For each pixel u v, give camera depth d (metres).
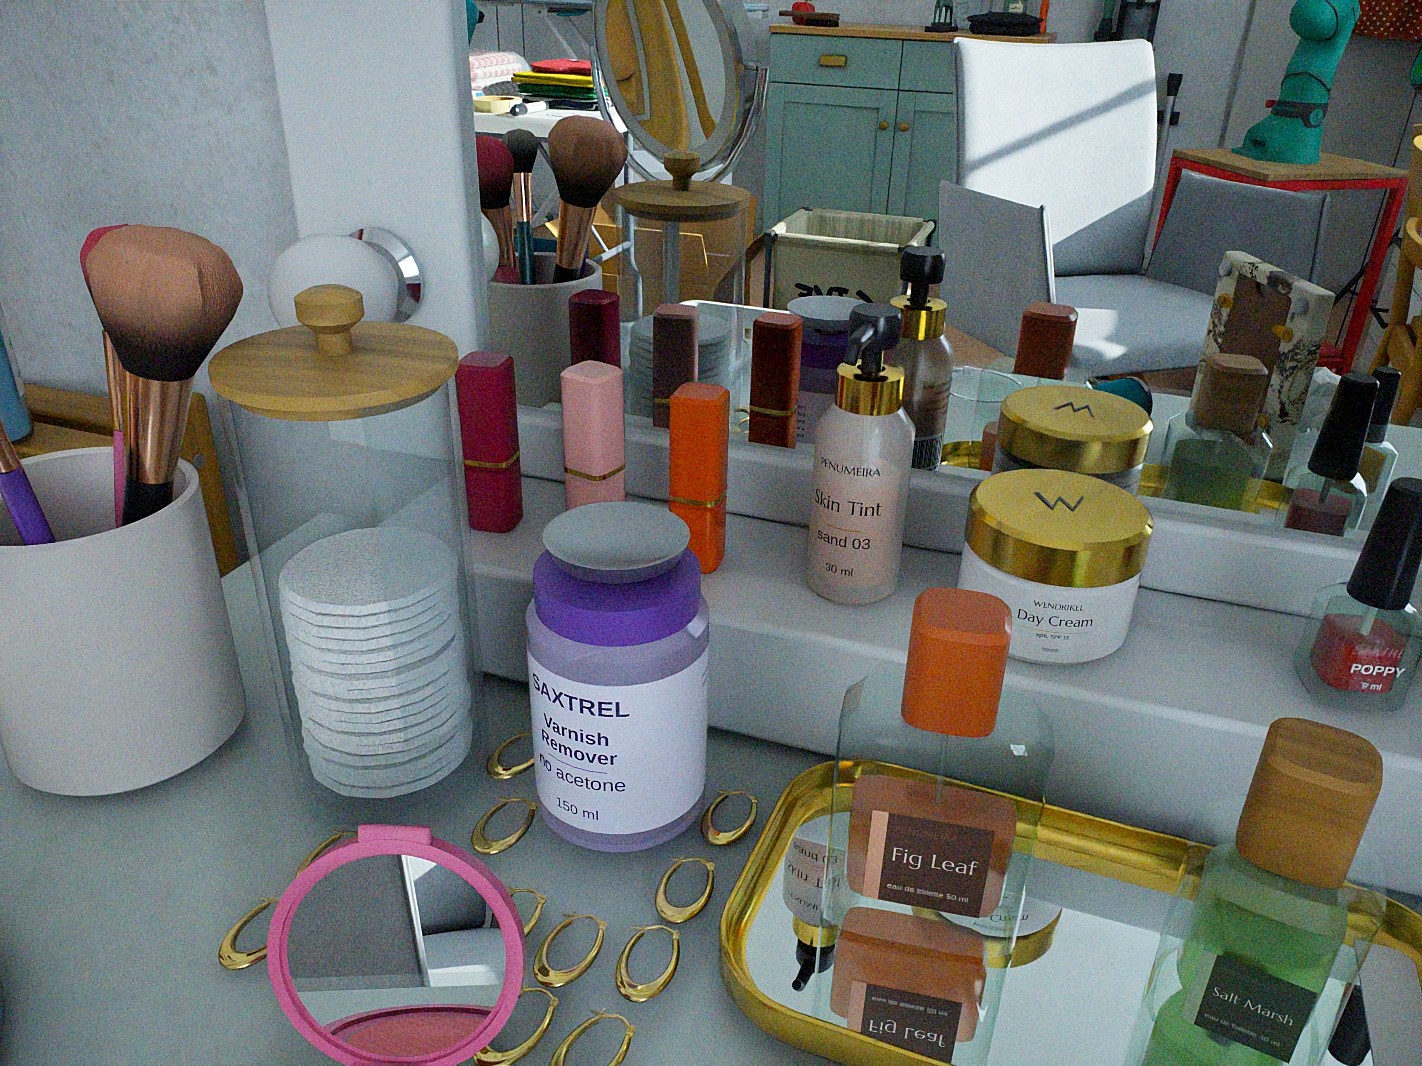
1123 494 0.382
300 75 0.443
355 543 0.372
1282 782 0.261
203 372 0.604
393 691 0.355
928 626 0.280
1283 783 0.261
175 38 0.519
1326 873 0.265
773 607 0.403
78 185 0.576
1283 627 0.400
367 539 0.375
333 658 0.346
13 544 0.389
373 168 0.451
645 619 0.321
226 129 0.531
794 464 0.447
